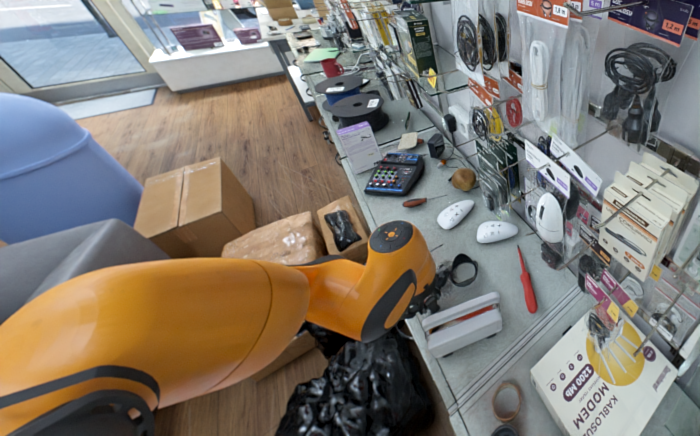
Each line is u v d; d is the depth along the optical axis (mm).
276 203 2170
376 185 1036
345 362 1154
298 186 2316
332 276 485
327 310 459
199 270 244
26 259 1077
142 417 185
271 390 1321
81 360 180
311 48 2178
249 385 1331
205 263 255
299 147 2703
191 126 2881
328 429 1037
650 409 563
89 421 160
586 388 584
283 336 292
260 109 3188
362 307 457
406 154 1152
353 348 1178
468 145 1271
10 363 171
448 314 625
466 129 1096
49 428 149
